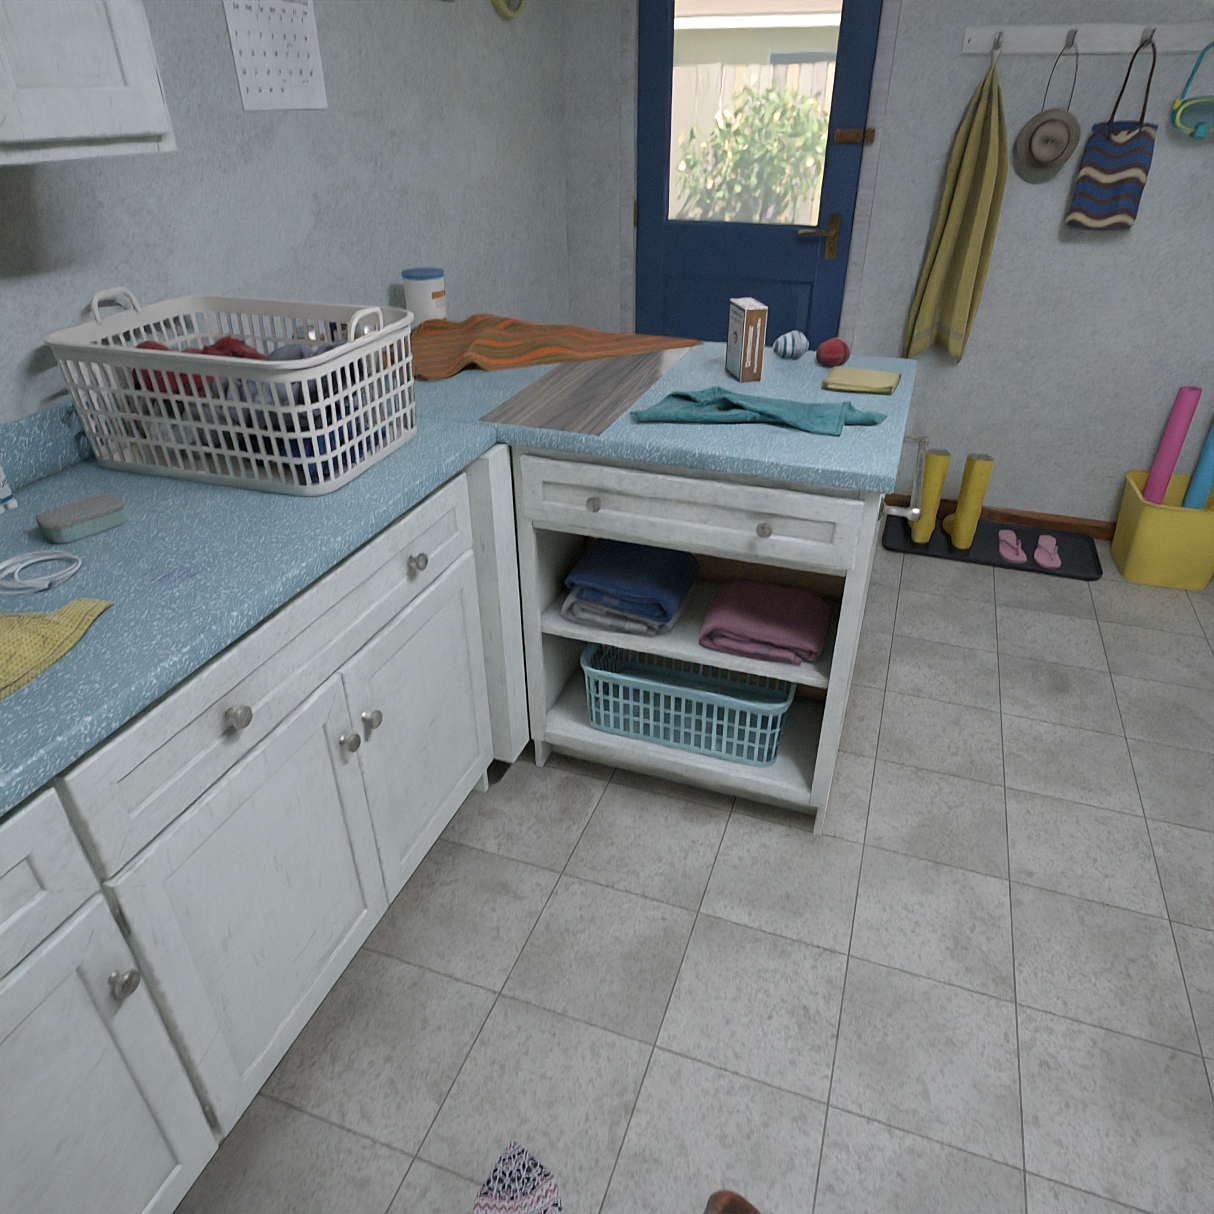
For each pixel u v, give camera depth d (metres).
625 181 3.163
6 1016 0.878
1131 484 2.907
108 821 0.958
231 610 1.068
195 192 1.657
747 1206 1.122
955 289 2.847
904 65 2.710
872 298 3.076
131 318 1.524
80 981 0.969
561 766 2.143
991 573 2.989
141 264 1.572
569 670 2.211
